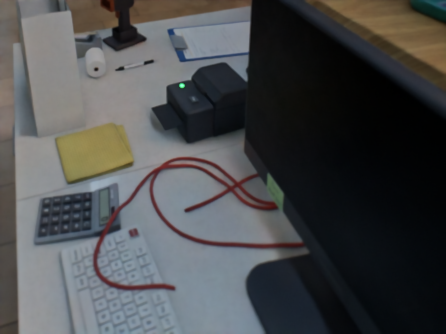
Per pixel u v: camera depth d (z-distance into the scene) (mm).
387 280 485
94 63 1261
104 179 918
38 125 1030
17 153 994
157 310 653
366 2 876
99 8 3650
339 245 567
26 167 953
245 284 707
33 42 959
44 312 672
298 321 641
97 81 1261
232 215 829
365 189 502
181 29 1552
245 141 826
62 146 1000
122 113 1122
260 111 745
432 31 755
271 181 737
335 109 538
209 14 1675
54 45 981
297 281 696
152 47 1442
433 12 795
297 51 606
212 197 861
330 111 549
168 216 830
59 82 1014
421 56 678
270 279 700
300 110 618
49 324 656
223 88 1017
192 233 795
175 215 832
